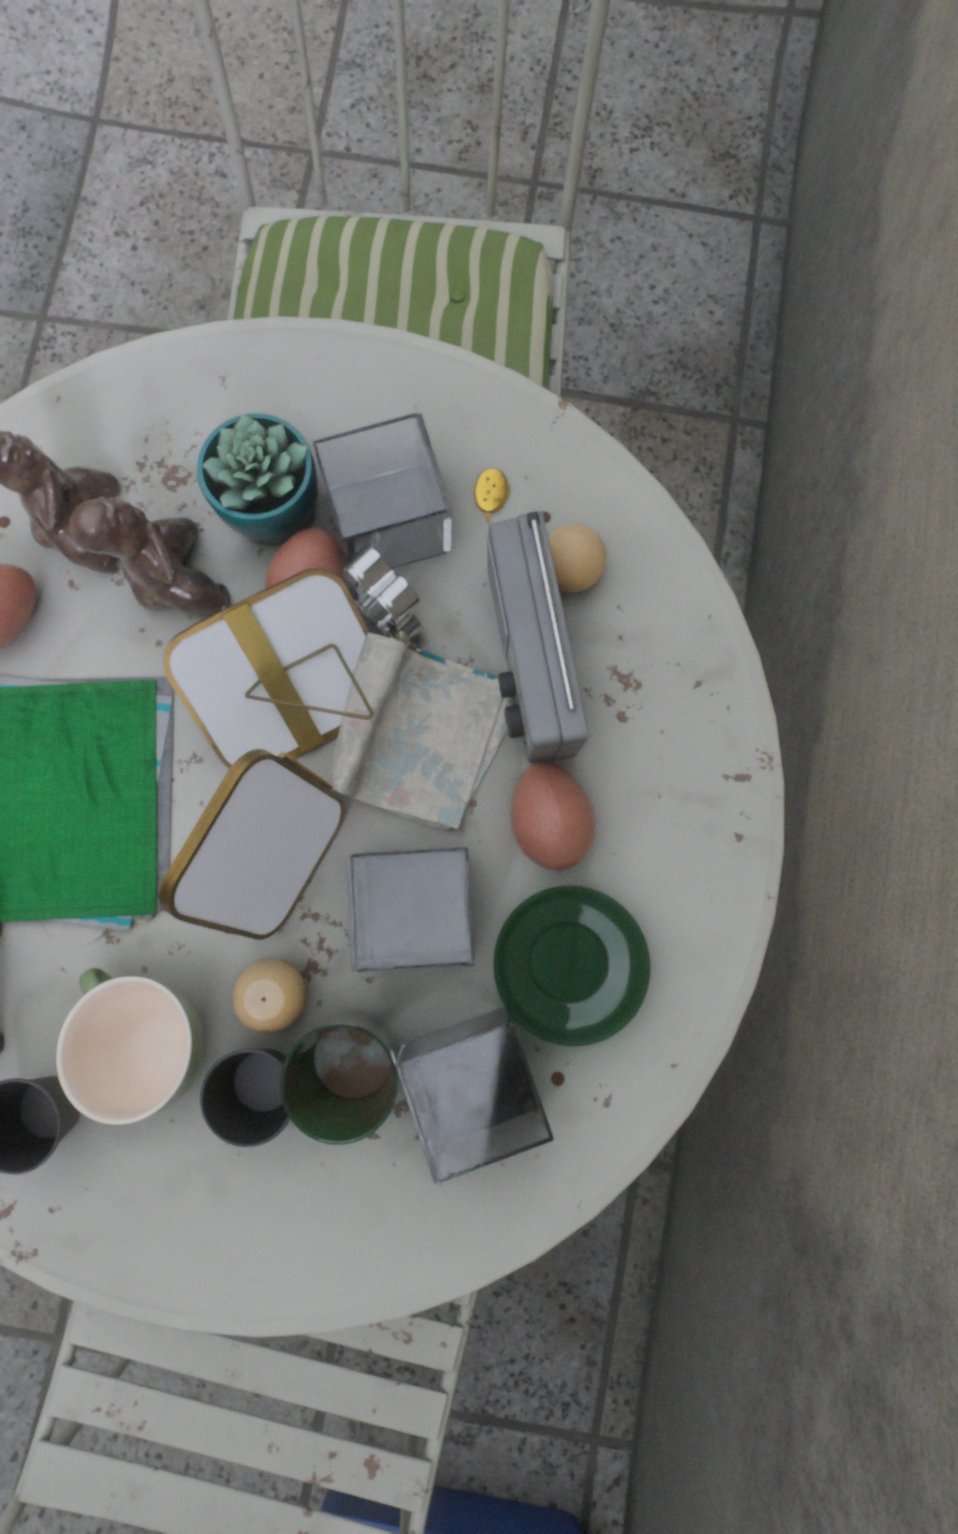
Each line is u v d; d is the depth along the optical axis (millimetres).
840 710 989
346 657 640
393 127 1549
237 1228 617
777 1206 930
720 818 657
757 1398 890
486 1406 1263
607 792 659
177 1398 856
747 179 1535
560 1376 1269
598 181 1534
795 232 1479
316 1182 622
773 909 645
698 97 1558
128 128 1552
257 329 709
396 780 655
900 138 1080
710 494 1453
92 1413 854
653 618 678
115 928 641
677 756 663
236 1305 610
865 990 823
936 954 713
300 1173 623
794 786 1089
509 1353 1273
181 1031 624
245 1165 623
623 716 667
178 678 615
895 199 1056
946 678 769
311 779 593
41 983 640
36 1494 846
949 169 927
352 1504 1171
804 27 1574
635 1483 1226
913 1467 639
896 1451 658
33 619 678
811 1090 900
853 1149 791
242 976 605
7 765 658
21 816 652
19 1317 1279
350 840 654
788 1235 890
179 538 658
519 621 584
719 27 1576
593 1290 1285
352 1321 607
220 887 558
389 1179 622
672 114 1553
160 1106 556
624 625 677
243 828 553
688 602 679
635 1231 1295
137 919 643
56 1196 620
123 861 647
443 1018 637
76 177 1536
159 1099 596
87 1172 622
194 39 1574
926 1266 649
